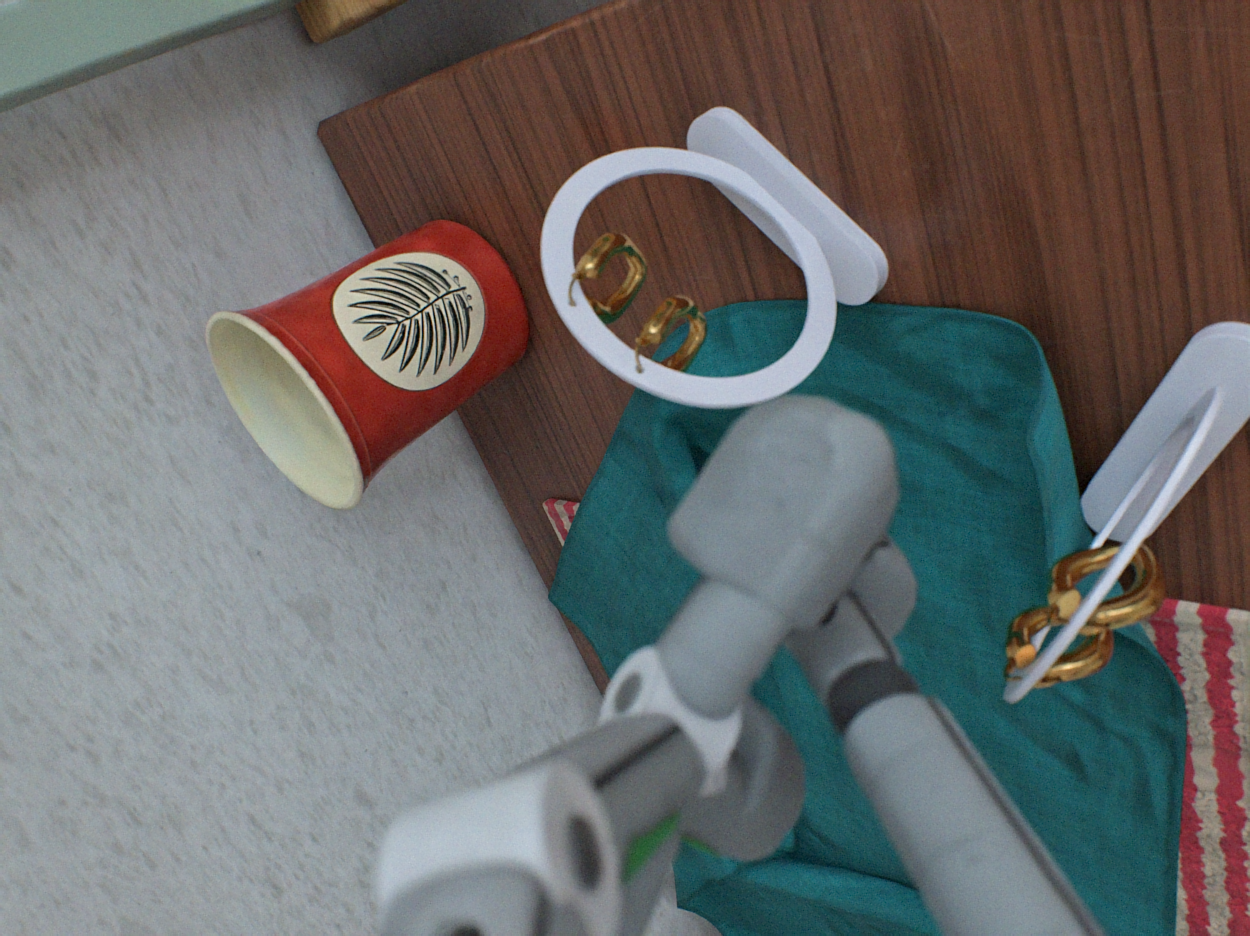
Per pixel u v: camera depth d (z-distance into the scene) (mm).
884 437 112
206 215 419
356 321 349
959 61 229
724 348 331
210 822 443
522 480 496
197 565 429
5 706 379
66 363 385
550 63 315
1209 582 267
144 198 400
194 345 420
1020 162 234
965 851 102
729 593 112
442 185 393
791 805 143
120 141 391
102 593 402
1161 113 207
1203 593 271
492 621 551
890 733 117
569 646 595
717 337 332
